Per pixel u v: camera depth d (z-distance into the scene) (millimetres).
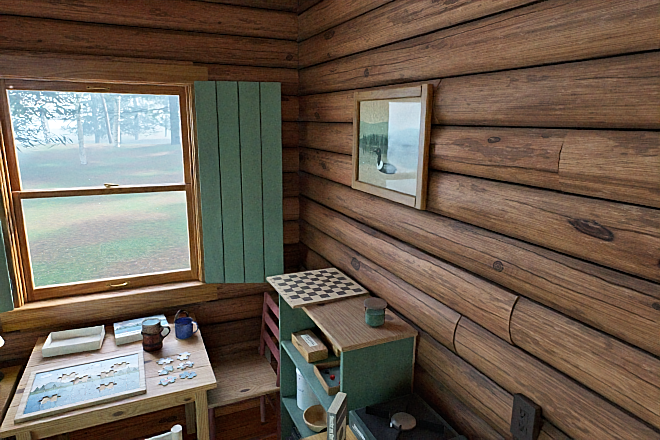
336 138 2171
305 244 2768
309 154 2544
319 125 2400
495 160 1230
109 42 2157
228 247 2475
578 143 1008
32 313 2241
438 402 1575
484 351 1336
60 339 2237
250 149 2365
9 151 2154
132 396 1791
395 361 1618
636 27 872
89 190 2292
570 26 994
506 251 1234
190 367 1999
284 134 2604
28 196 2190
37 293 2293
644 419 941
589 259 1023
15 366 2237
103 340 2236
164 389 1838
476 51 1268
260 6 2426
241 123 2333
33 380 1871
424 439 1360
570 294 1053
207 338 2665
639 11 861
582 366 1038
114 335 2287
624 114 914
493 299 1288
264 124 2342
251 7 2426
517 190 1193
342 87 2110
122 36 2174
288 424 2347
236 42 2397
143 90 2334
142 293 2408
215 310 2652
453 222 1456
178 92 2405
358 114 1903
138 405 1772
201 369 1985
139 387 1832
